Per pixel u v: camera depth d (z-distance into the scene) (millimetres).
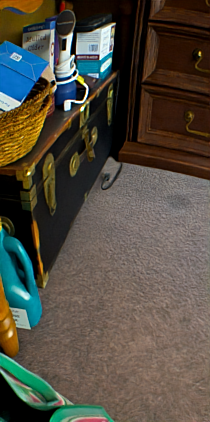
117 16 1264
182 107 1182
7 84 573
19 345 724
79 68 962
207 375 808
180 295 938
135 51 1031
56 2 1009
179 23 946
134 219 1091
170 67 1078
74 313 822
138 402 727
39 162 672
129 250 999
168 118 1213
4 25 717
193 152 1273
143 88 1106
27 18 844
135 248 1010
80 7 1205
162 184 1249
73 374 724
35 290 727
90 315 831
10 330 652
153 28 960
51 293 840
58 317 802
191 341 856
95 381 729
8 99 571
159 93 1127
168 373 788
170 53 1042
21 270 726
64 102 809
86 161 1027
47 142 699
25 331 752
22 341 733
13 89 584
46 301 821
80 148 940
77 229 1008
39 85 660
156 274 965
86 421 395
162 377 778
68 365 733
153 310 887
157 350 818
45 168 710
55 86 757
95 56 938
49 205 780
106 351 782
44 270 830
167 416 724
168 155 1288
